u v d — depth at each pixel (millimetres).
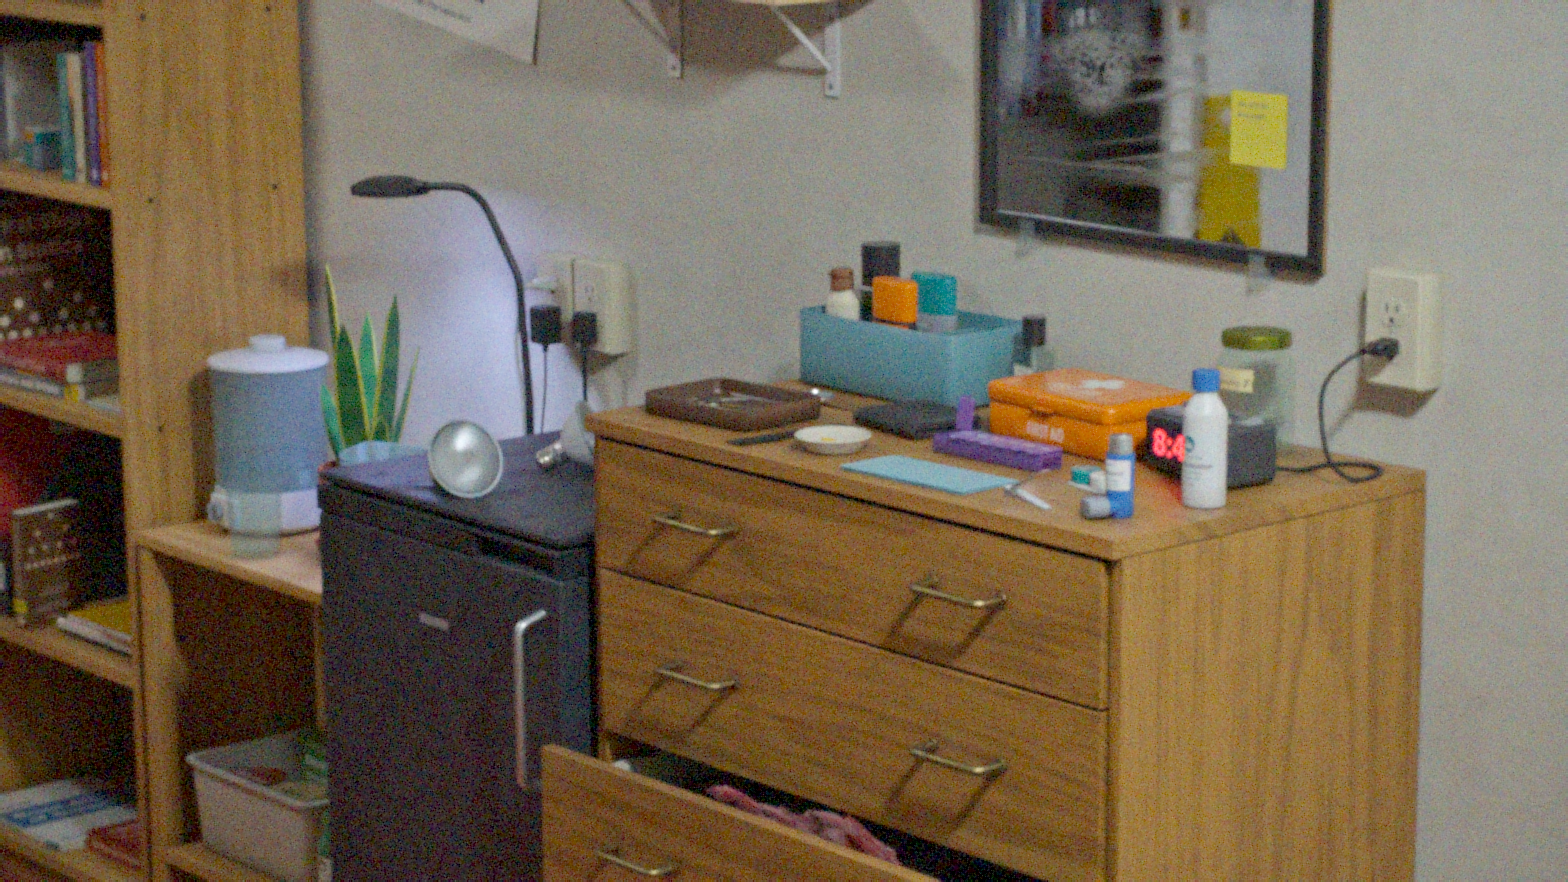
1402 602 3590
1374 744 3594
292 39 5023
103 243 5399
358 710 4274
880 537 3551
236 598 5102
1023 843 3453
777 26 4270
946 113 4068
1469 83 3498
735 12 4326
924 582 3488
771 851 3615
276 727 5181
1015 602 3415
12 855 5415
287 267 5074
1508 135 3471
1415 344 3549
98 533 5423
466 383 4863
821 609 3636
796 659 3677
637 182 4517
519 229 4722
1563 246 3439
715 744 3800
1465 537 3579
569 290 4600
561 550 3940
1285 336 3630
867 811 3625
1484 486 3552
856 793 3634
